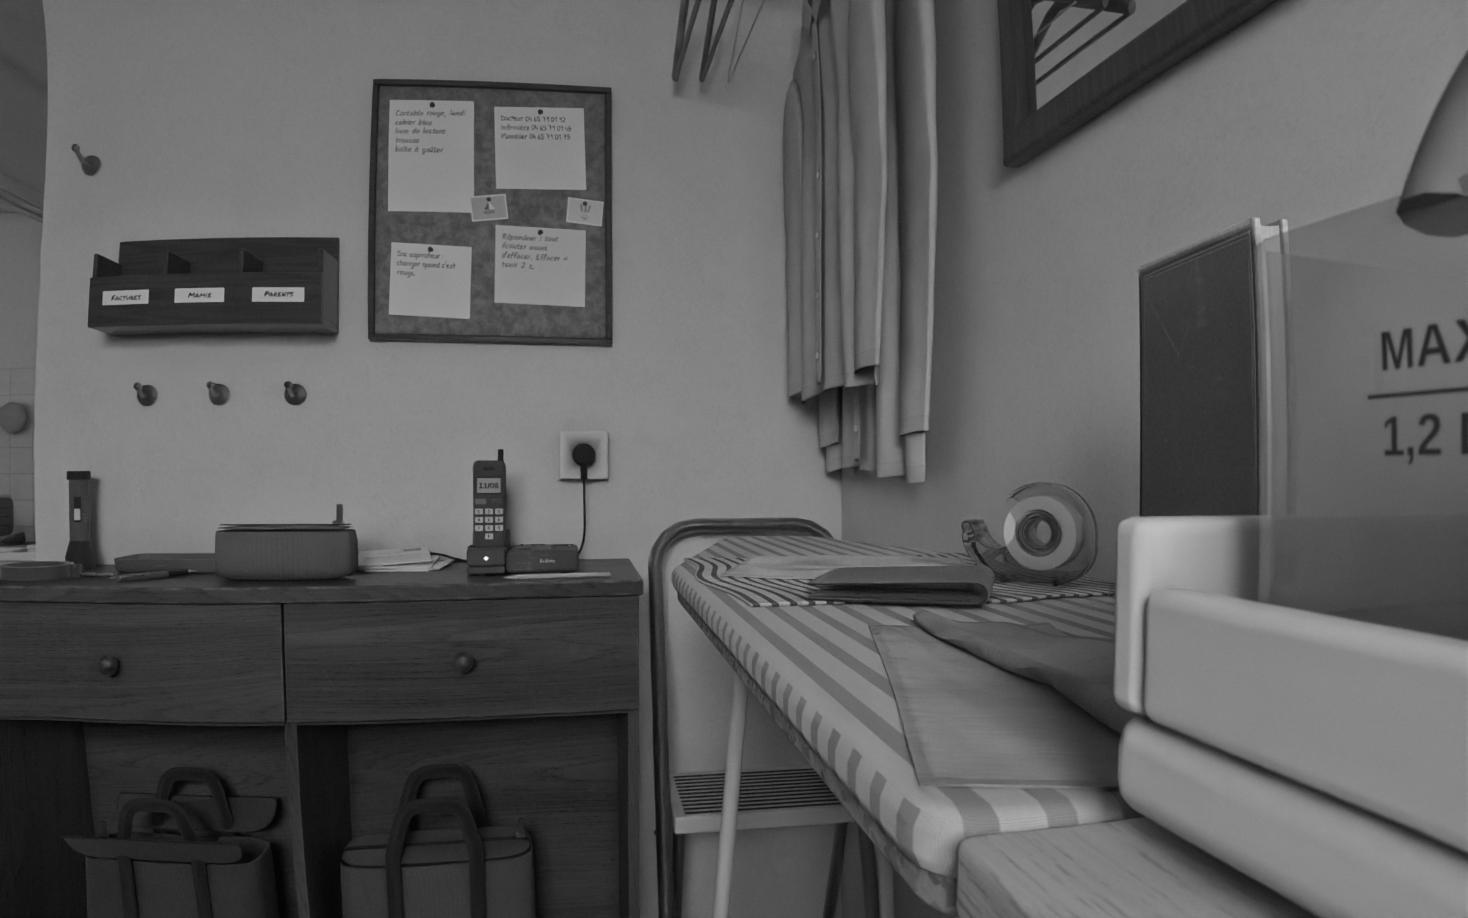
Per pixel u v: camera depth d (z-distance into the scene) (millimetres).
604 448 1512
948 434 1158
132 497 1425
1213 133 653
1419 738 121
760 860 1608
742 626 495
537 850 1536
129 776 1420
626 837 1319
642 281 1556
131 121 1407
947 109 1153
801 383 1478
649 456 1563
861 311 1143
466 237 1493
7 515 4477
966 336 1104
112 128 1402
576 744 1543
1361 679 134
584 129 1521
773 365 1596
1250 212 620
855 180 1186
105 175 1403
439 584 1205
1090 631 477
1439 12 462
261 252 1443
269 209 1453
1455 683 116
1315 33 536
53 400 1397
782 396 1600
